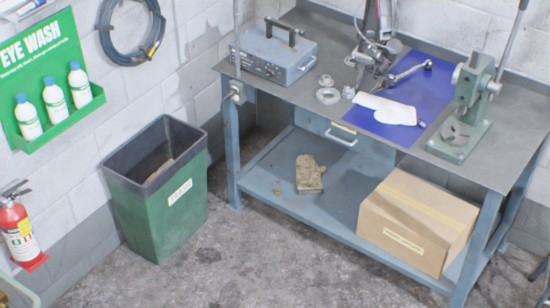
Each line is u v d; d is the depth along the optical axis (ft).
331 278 10.160
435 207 9.446
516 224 10.380
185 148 10.182
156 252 10.030
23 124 7.593
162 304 9.808
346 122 8.331
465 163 7.812
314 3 10.074
